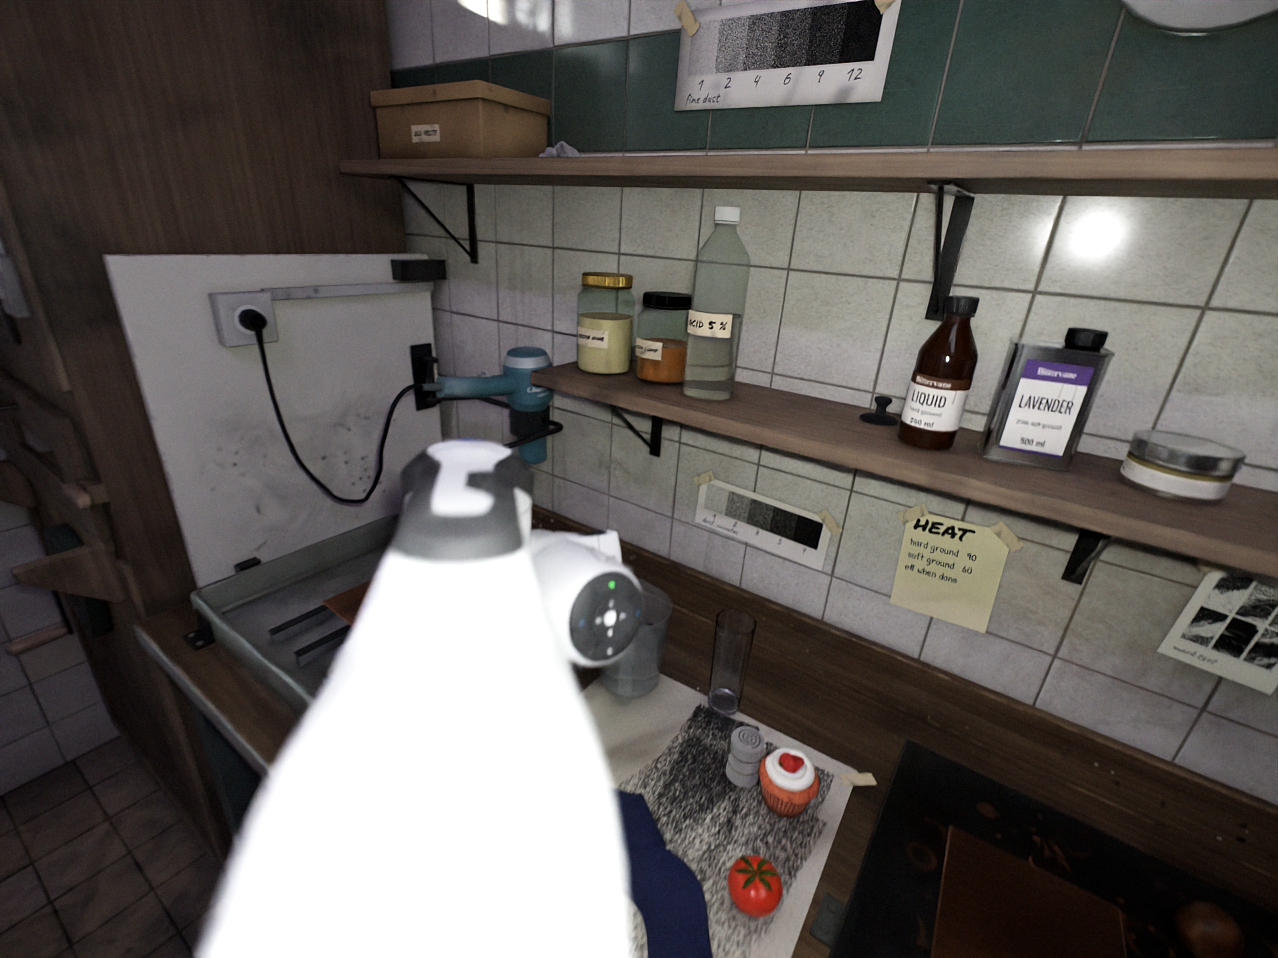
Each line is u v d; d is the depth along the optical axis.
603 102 0.942
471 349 1.304
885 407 0.772
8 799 1.654
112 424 0.959
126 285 0.874
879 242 0.772
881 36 0.704
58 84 0.809
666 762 0.813
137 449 0.996
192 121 0.936
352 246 1.196
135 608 1.062
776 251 0.853
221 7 0.927
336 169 1.131
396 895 0.112
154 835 1.585
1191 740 0.734
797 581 0.996
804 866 0.690
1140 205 0.619
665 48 0.859
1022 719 0.827
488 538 0.264
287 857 0.121
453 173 0.904
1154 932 0.547
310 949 0.107
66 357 0.892
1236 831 0.718
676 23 0.840
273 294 1.028
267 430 1.094
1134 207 0.622
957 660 0.876
